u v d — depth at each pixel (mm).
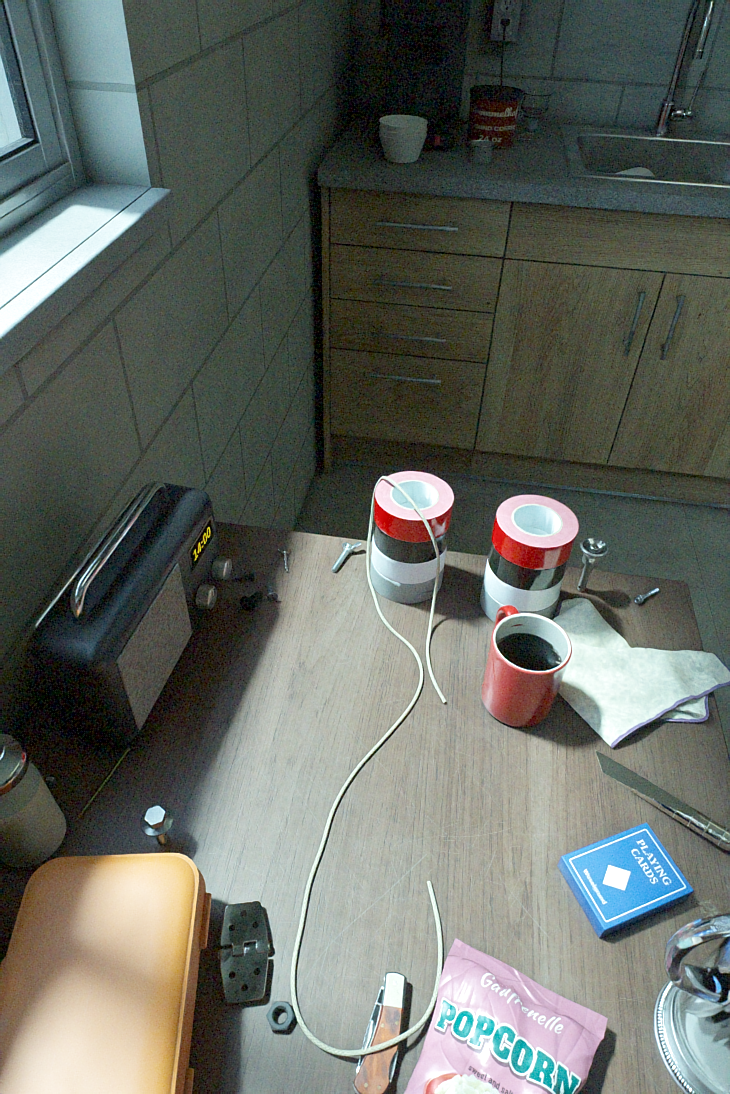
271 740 748
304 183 1722
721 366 1903
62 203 867
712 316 1823
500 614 798
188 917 550
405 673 816
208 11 1035
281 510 1927
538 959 601
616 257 1766
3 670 736
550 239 1763
